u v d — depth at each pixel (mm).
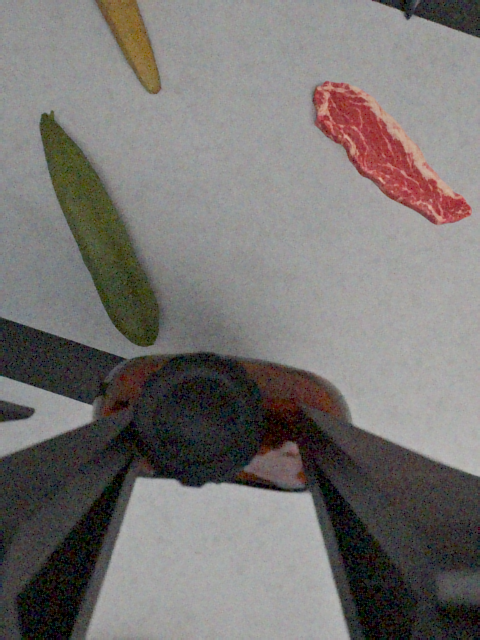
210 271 359
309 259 361
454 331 362
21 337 353
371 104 356
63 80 360
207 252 359
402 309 362
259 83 364
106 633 349
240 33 364
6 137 357
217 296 358
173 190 360
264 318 359
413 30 368
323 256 361
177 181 360
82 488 91
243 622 352
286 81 364
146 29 362
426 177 355
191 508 353
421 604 70
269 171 362
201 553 353
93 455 96
